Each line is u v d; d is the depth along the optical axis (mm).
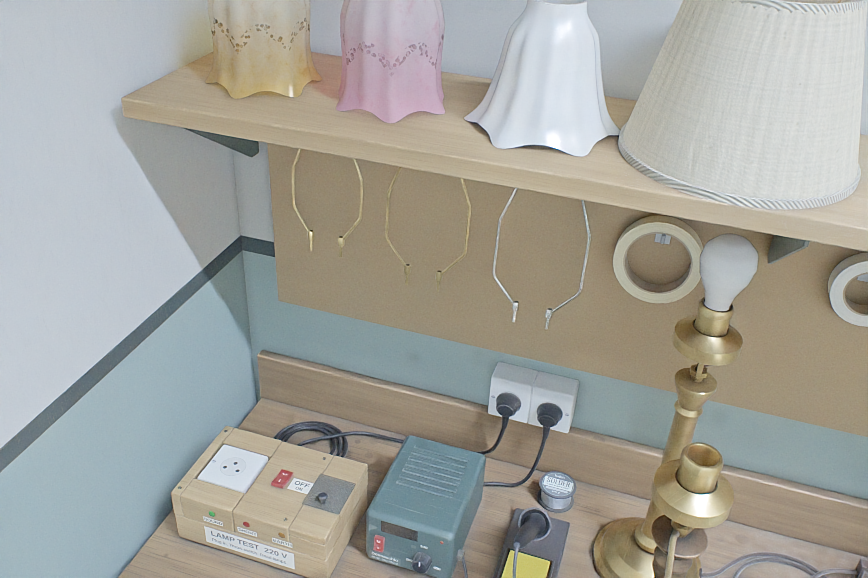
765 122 706
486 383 1235
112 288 970
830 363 1014
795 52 686
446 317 1164
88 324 942
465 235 1048
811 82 694
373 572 1095
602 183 758
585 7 791
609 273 1048
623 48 928
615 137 850
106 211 931
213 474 1108
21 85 775
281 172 1128
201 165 1098
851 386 1021
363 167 1083
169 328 1104
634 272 1036
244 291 1288
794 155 713
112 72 892
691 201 740
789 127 705
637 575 1076
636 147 790
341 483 1106
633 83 944
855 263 911
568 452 1227
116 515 1076
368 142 814
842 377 1019
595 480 1238
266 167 1164
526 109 808
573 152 805
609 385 1166
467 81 977
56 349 898
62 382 919
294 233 1174
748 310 1013
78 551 1012
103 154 906
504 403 1163
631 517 1183
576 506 1209
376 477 1240
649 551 1083
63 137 842
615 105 931
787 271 972
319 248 1173
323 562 1049
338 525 1067
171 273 1083
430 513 1062
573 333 1111
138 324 1036
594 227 1022
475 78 988
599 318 1086
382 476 1242
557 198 1018
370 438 1310
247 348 1339
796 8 674
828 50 688
